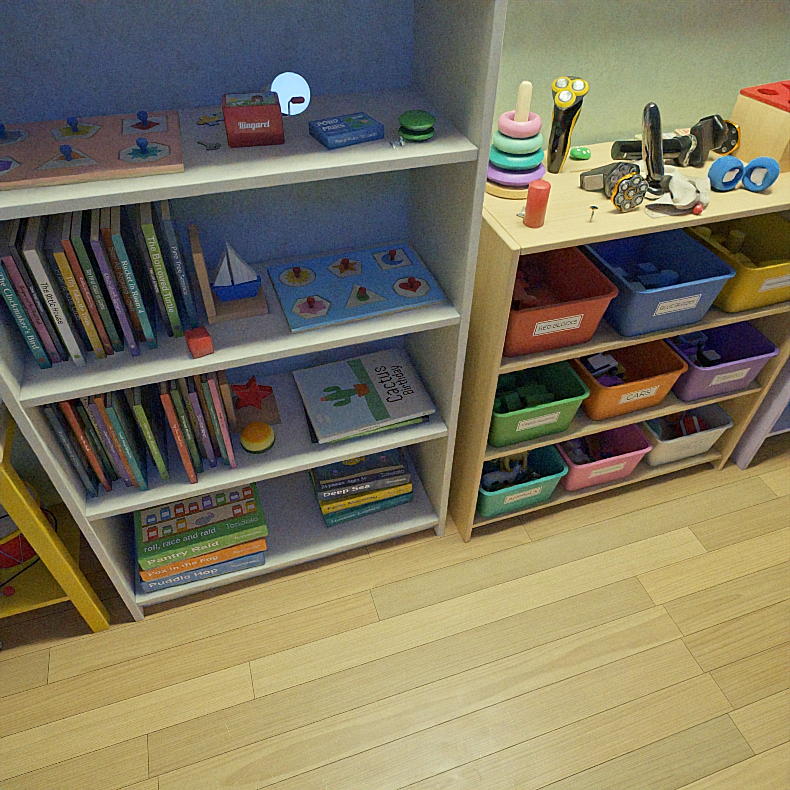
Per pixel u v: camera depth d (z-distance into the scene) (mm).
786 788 1178
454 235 1043
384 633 1389
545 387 1486
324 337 1045
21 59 883
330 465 1506
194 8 908
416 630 1395
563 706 1281
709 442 1669
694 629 1406
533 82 1178
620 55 1198
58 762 1193
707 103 1336
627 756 1214
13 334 965
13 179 769
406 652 1359
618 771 1195
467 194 957
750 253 1454
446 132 930
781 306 1337
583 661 1350
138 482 1157
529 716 1266
